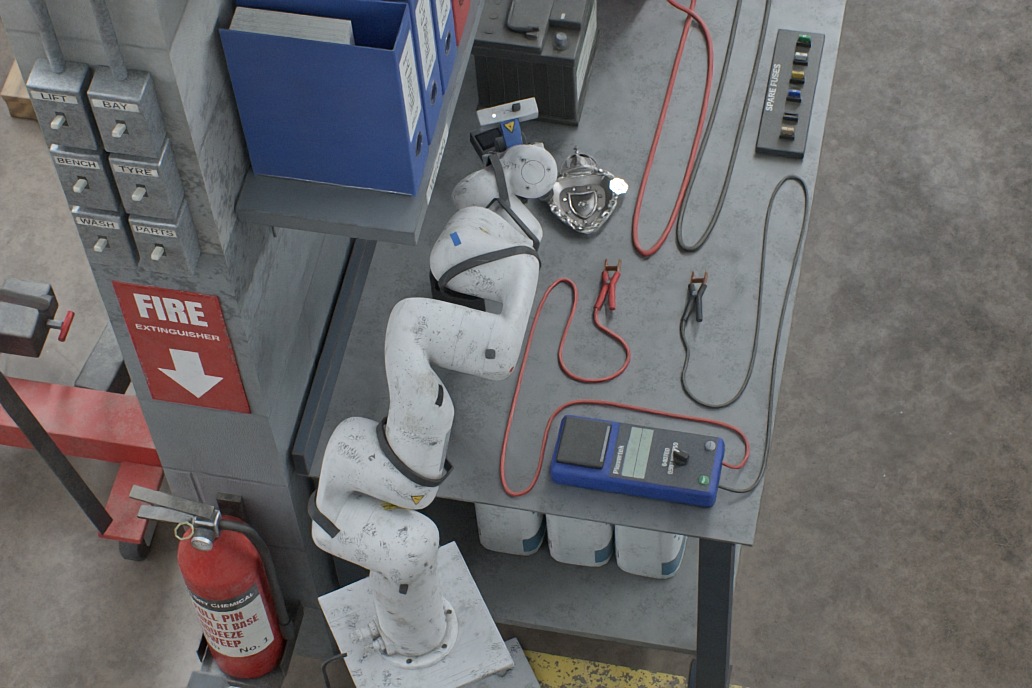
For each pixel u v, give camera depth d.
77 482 3.961
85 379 4.168
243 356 3.244
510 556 3.967
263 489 3.567
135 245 3.006
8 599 4.156
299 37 2.827
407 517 3.115
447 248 3.080
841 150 4.602
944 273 4.428
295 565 3.767
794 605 4.064
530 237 3.284
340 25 2.834
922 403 4.274
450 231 3.105
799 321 4.387
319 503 3.115
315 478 3.610
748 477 3.498
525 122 3.894
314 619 3.926
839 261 4.457
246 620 3.653
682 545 3.902
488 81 3.834
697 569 3.934
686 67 3.939
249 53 2.852
